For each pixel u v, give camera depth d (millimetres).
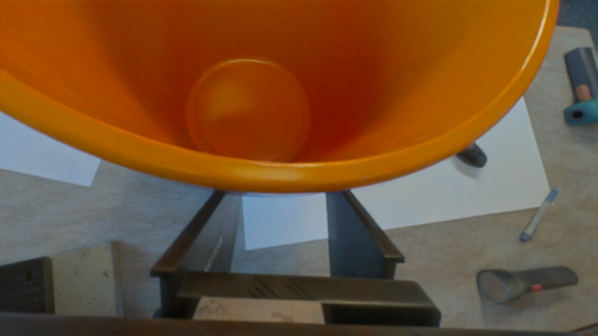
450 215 390
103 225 290
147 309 283
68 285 258
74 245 280
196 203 316
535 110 480
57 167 291
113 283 268
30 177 283
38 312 241
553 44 531
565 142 481
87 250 268
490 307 376
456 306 365
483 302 376
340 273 86
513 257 403
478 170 419
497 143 440
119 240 290
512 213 420
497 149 437
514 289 340
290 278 51
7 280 241
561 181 458
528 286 357
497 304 380
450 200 395
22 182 281
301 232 335
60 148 295
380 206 367
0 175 278
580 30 562
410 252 366
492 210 409
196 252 54
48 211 281
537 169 448
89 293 261
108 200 296
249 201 328
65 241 279
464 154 396
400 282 52
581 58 498
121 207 297
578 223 447
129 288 283
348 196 87
